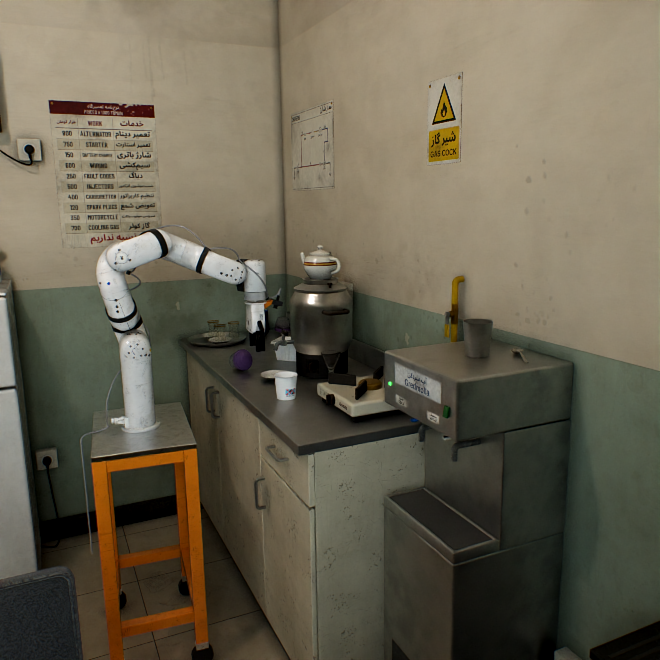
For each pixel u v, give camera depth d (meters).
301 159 2.830
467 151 1.759
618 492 1.394
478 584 1.465
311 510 1.692
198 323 3.009
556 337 1.520
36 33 2.528
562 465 1.515
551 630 1.601
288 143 2.954
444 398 1.390
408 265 2.098
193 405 2.956
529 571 1.530
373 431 1.725
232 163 2.948
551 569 1.562
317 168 2.682
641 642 1.149
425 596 1.548
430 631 1.542
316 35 2.568
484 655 1.514
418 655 1.609
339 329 2.210
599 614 1.479
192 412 2.994
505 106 1.603
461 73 1.748
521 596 1.533
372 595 1.825
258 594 2.235
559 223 1.476
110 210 2.757
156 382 2.973
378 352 2.321
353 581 1.788
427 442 1.717
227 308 3.057
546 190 1.503
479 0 1.654
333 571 1.753
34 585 1.038
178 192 2.867
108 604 1.934
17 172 2.583
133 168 2.768
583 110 1.381
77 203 2.697
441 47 1.821
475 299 1.790
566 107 1.424
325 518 1.712
